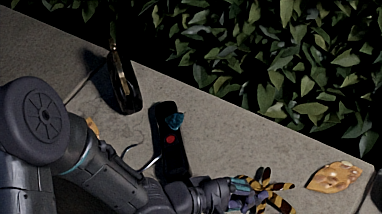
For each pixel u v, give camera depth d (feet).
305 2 2.805
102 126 2.882
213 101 2.903
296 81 3.460
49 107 1.487
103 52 3.276
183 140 2.678
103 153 1.745
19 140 1.351
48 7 4.686
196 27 3.352
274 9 2.865
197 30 3.359
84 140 1.657
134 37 5.162
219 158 2.652
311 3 2.954
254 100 3.461
